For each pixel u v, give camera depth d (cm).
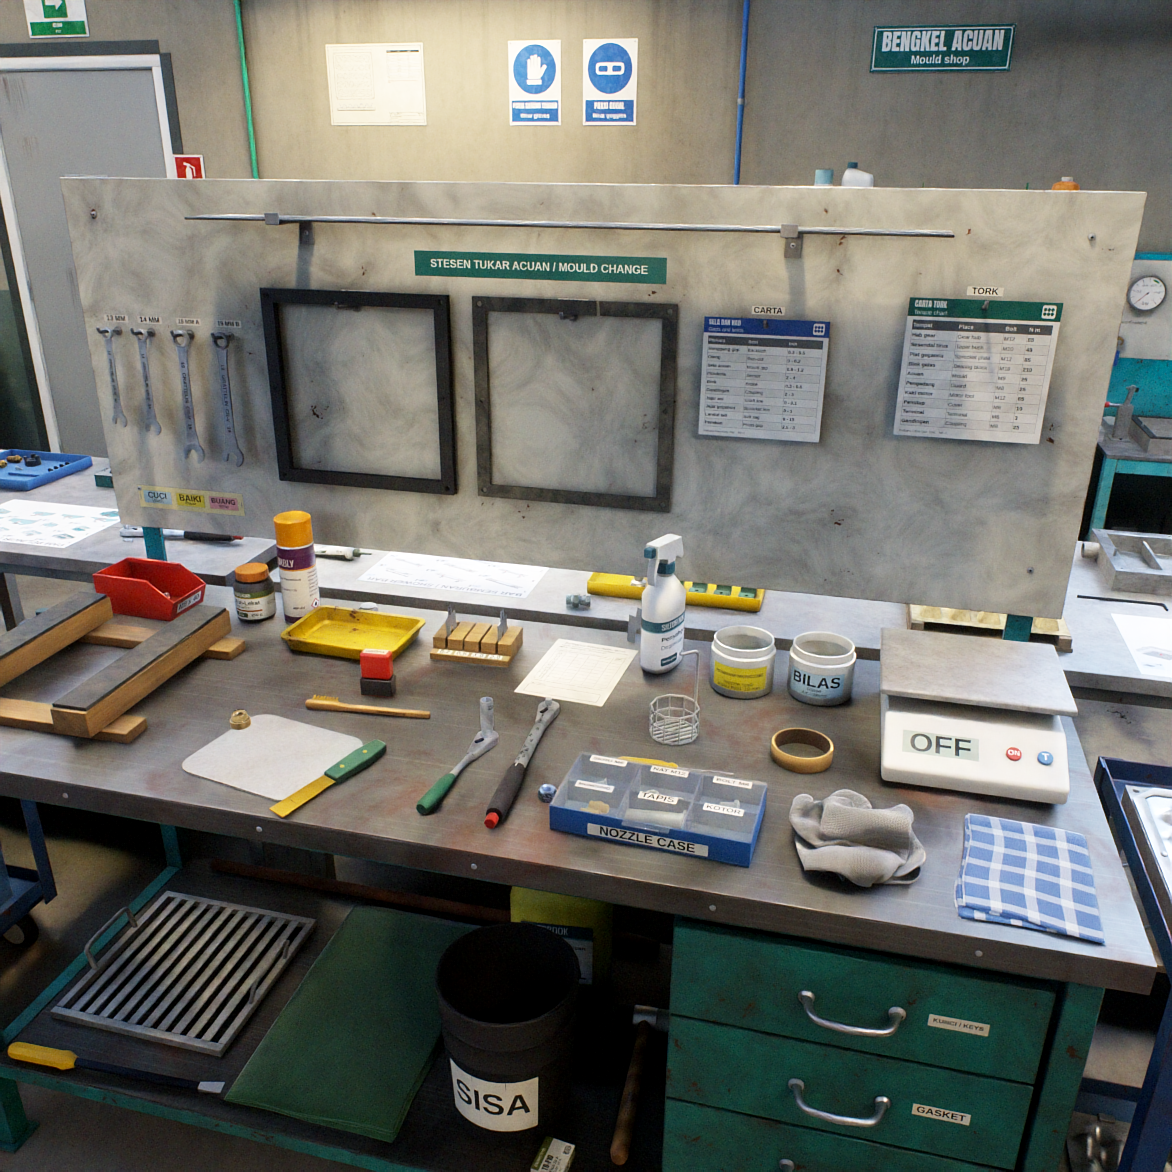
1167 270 360.7
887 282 153.0
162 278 182.3
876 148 381.3
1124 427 349.8
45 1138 188.4
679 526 175.6
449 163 422.0
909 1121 133.2
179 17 427.0
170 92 439.6
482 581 210.2
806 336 156.8
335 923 212.2
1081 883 123.0
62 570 227.0
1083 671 175.2
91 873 258.0
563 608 198.1
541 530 182.3
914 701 149.6
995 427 154.8
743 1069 136.9
